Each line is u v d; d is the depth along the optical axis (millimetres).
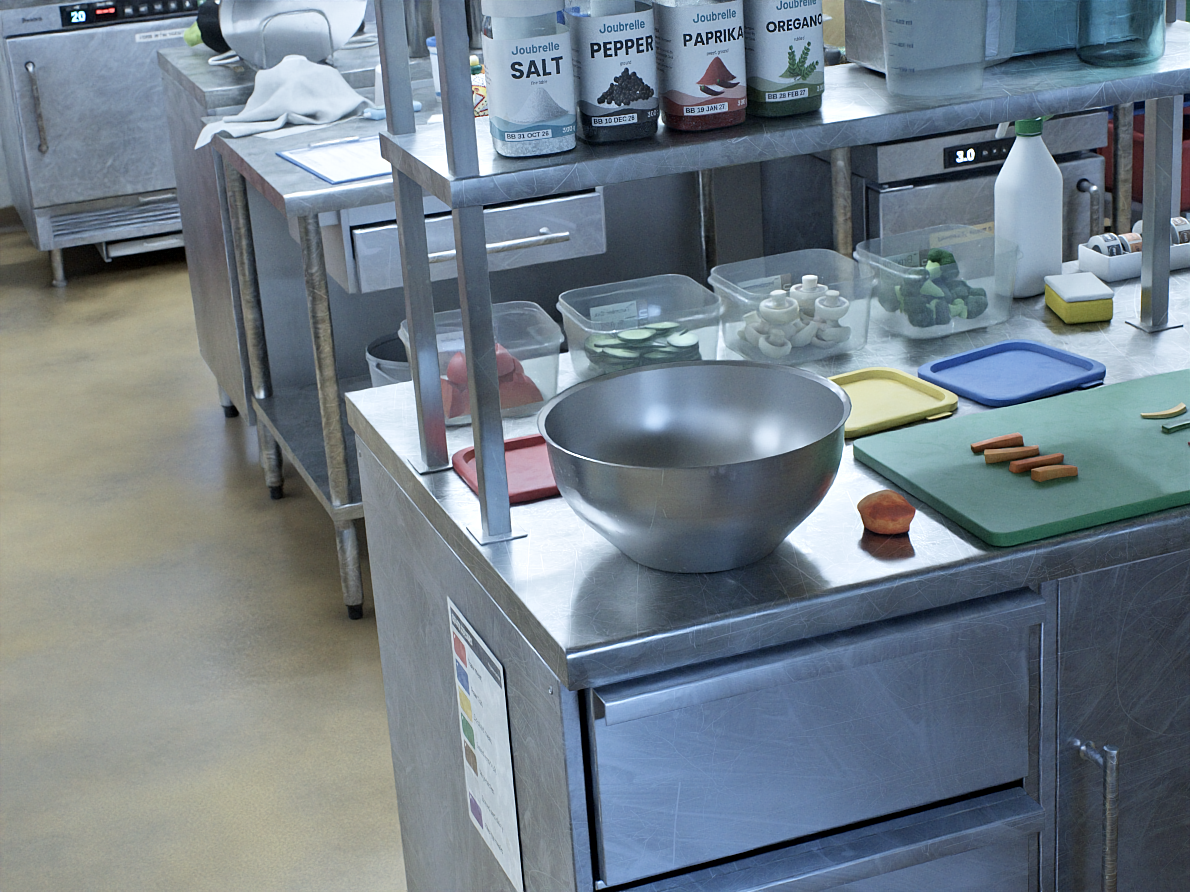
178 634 4148
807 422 2157
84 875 3344
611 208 4925
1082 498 2116
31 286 6577
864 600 2006
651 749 1988
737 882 2047
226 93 4540
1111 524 2090
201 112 4605
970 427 2320
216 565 4451
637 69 2102
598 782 1980
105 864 3370
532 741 2080
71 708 3885
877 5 2311
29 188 6358
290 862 3337
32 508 4828
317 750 3671
